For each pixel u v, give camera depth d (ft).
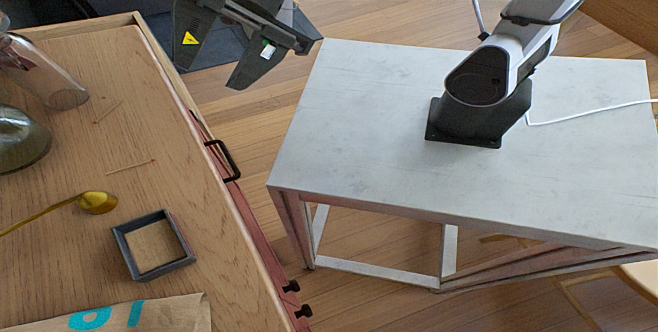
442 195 1.483
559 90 1.765
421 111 1.720
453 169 1.548
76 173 1.595
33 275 1.374
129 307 1.278
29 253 1.416
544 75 1.817
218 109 5.311
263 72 1.303
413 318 3.785
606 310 3.843
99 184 1.564
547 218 1.427
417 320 3.776
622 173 1.527
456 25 6.161
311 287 3.949
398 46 1.956
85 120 1.747
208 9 1.174
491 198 1.474
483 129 1.556
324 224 3.917
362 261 4.086
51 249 1.421
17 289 1.351
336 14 6.386
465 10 6.341
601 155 1.573
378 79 1.835
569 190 1.489
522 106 1.390
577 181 1.510
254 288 1.324
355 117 1.709
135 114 1.765
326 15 6.378
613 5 3.927
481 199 1.472
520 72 1.233
